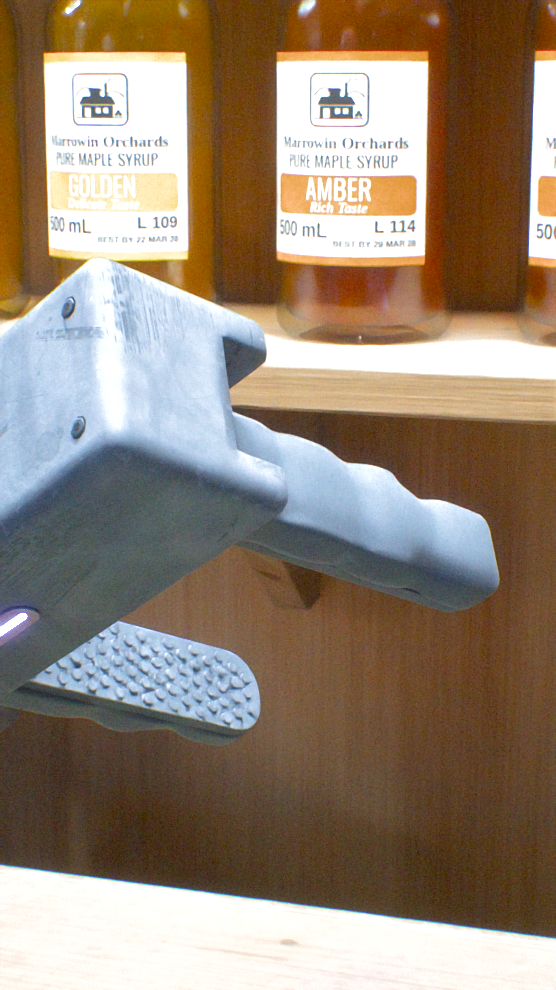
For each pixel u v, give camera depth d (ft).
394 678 3.077
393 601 3.048
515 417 2.287
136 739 3.245
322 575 3.076
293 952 2.547
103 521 1.106
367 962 2.518
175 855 3.272
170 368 1.101
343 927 2.622
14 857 3.372
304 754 3.155
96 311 1.088
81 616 1.210
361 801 3.143
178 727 1.487
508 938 2.591
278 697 3.147
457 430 2.954
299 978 2.473
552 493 2.930
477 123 2.841
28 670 1.271
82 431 1.063
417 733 3.086
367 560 1.269
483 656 3.023
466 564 1.325
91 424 1.058
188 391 1.103
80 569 1.154
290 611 3.107
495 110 2.829
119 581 1.175
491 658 3.019
